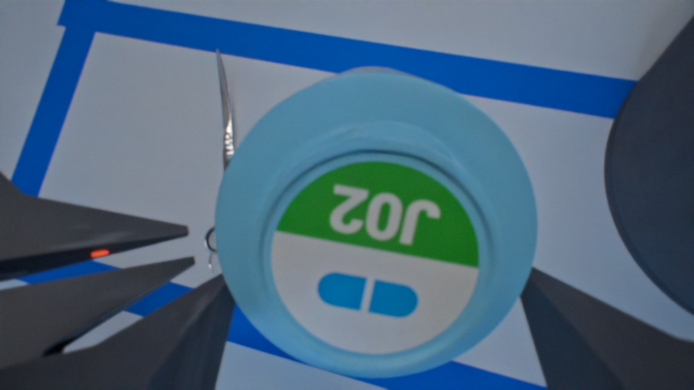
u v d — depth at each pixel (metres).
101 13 0.478
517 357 0.365
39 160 0.460
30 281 0.440
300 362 0.389
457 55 0.413
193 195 0.429
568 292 0.111
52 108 0.468
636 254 0.355
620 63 0.390
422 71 0.415
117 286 0.134
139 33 0.467
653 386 0.076
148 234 0.143
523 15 0.410
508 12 0.412
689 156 0.238
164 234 0.146
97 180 0.447
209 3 0.461
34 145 0.464
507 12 0.412
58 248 0.128
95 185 0.447
